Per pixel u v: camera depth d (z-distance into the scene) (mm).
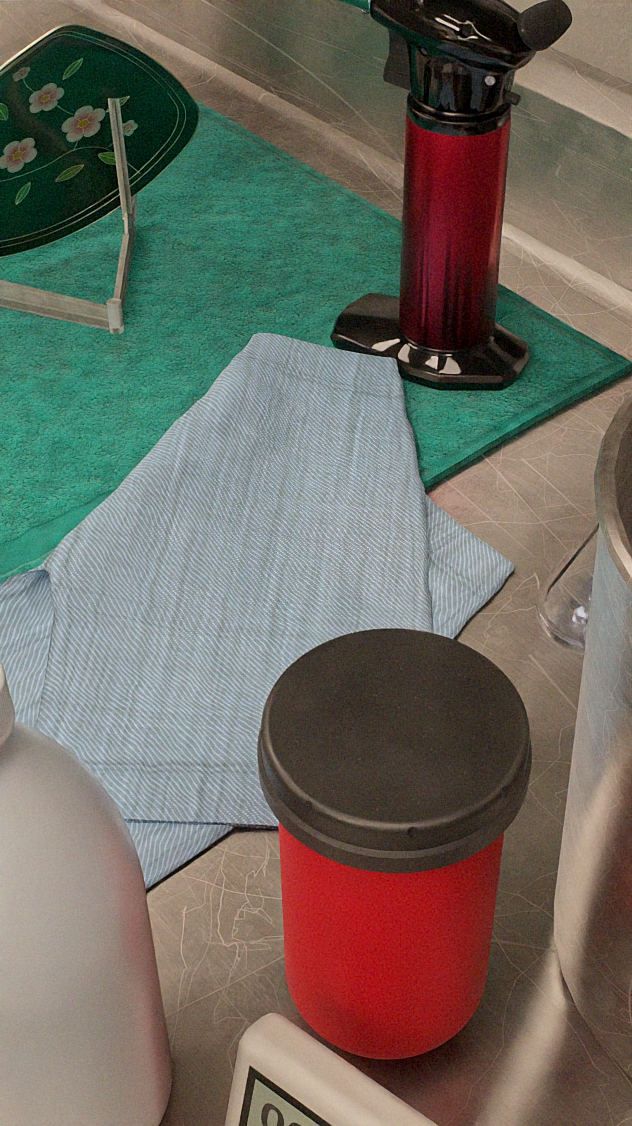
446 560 618
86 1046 377
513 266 788
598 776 402
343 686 397
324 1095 372
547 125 748
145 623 581
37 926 347
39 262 788
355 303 738
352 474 649
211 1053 458
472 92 615
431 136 627
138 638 577
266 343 694
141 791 527
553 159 755
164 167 787
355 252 791
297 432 663
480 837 373
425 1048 441
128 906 371
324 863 387
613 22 725
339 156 879
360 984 416
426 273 671
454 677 399
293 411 671
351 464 654
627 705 369
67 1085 382
